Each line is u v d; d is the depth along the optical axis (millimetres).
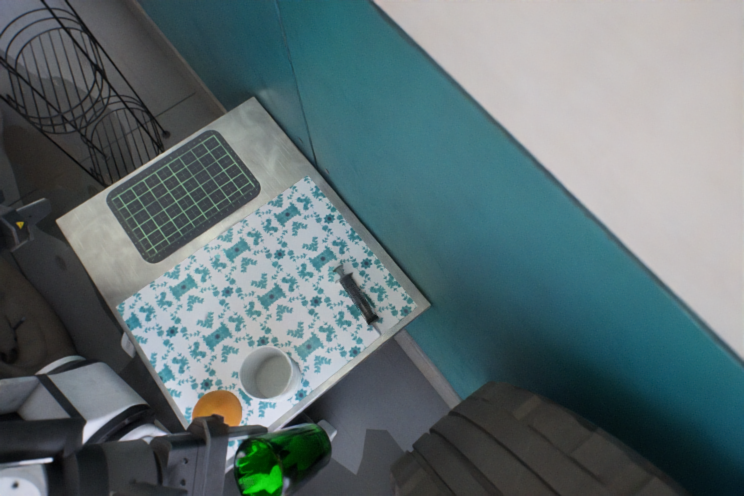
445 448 479
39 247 1508
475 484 411
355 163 682
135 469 447
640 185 264
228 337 792
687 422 378
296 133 867
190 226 857
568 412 433
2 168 1601
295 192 879
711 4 179
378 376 1378
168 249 843
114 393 742
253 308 808
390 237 776
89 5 1832
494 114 335
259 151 910
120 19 1810
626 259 315
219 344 788
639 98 230
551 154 311
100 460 436
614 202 290
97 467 429
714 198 231
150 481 450
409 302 811
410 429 1331
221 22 814
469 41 308
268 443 536
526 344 566
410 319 804
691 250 263
